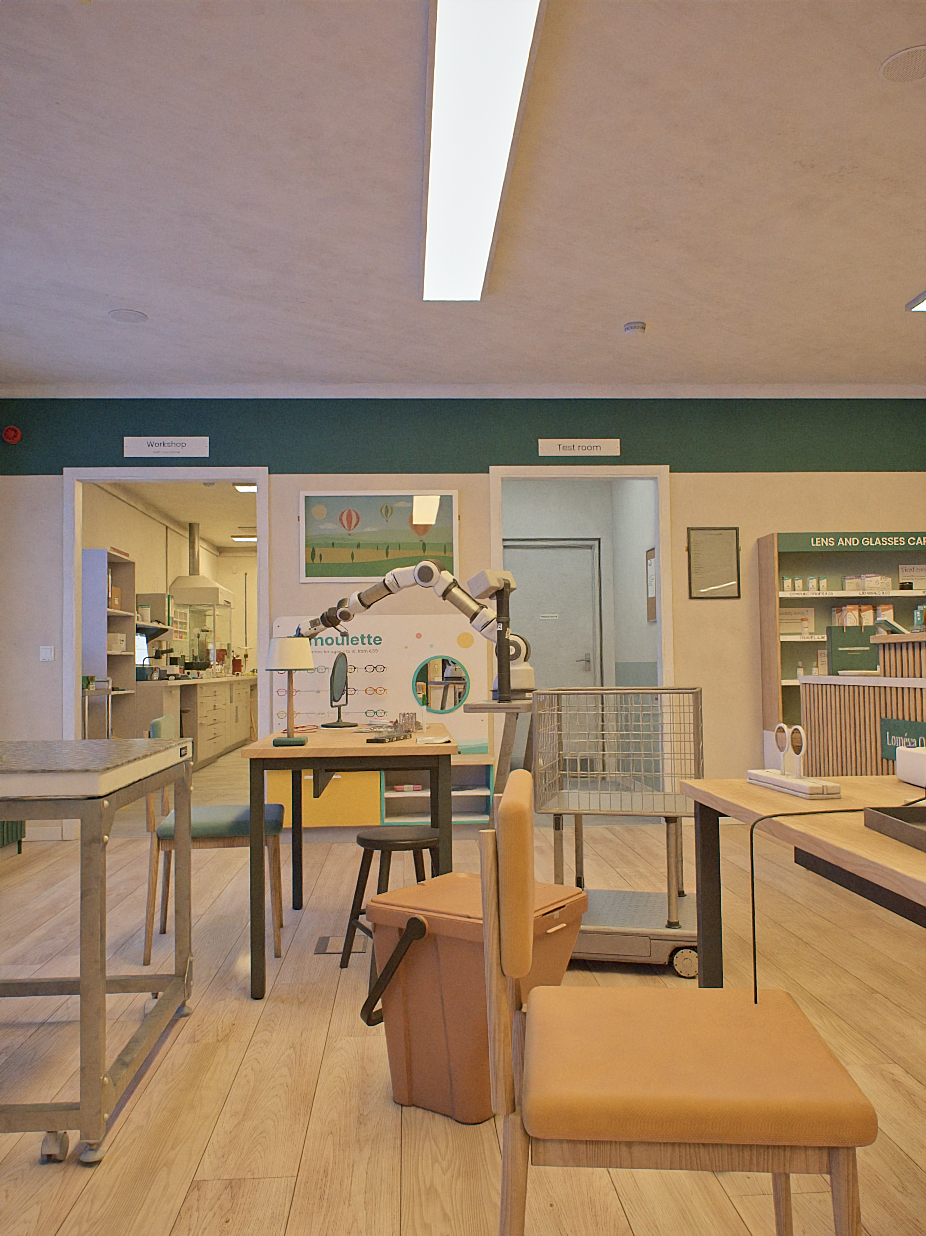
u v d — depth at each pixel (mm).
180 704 9535
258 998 2981
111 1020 2818
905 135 3254
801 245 4104
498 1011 1223
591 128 3184
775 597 5868
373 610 6009
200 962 3365
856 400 6227
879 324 5083
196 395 5993
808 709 4665
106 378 5828
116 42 2714
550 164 3409
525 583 8526
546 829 5980
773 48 2782
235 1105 2258
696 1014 1466
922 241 4081
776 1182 1547
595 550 8514
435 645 5984
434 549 6041
